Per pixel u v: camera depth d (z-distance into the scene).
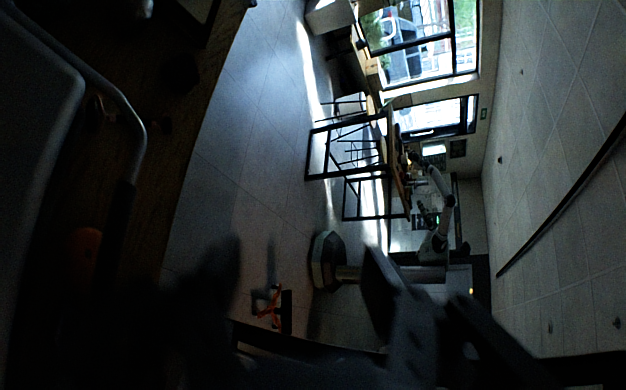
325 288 2.467
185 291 0.070
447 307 0.078
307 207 2.560
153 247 0.340
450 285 5.382
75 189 0.240
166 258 1.171
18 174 0.119
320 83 3.064
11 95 0.111
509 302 3.307
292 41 2.496
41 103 0.134
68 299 0.218
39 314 0.183
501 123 3.404
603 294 1.014
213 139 1.520
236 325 1.352
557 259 1.740
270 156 2.059
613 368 0.454
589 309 1.162
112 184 0.287
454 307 0.074
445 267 1.936
